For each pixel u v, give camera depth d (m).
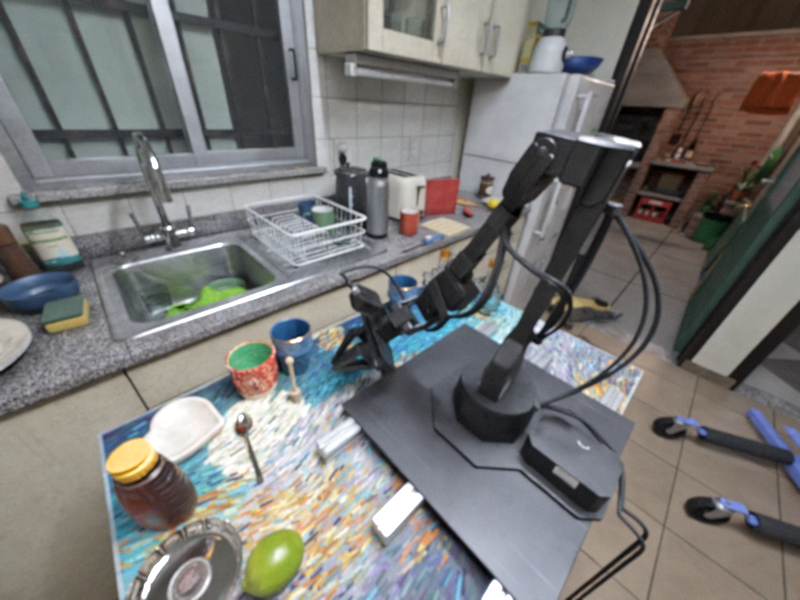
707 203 4.314
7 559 0.639
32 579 0.692
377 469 0.490
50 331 0.652
